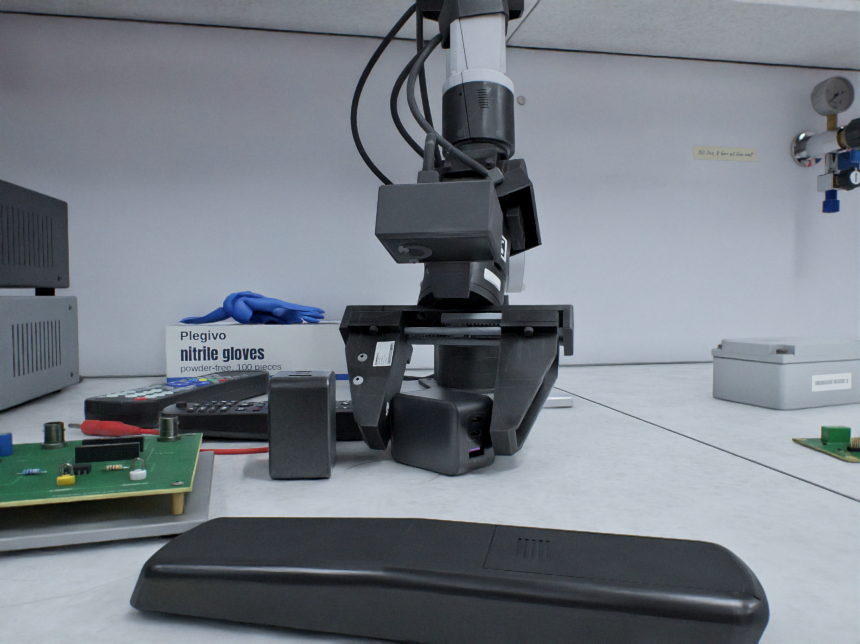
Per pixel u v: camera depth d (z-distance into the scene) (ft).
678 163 3.100
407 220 1.220
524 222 1.652
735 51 2.998
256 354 2.359
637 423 1.703
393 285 2.874
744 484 1.158
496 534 0.712
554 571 0.618
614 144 3.037
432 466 1.239
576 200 3.014
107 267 2.657
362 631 0.626
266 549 0.687
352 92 2.809
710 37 2.833
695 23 2.685
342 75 2.798
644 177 3.071
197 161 2.704
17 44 2.564
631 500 1.071
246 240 2.752
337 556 0.656
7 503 0.847
